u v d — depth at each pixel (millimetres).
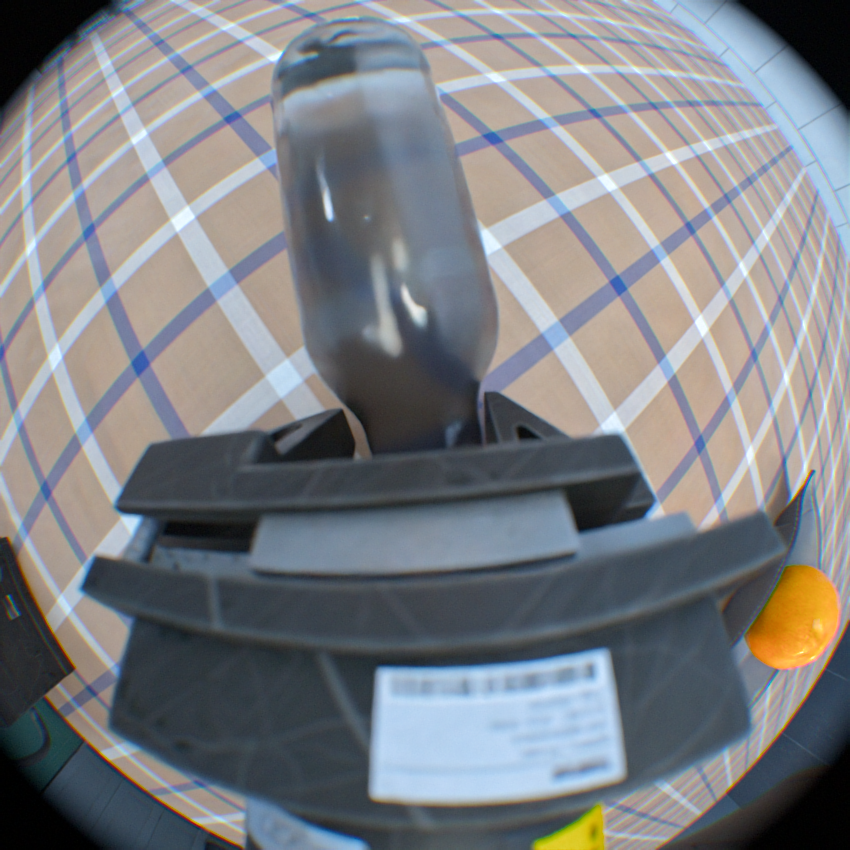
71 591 94
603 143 129
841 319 193
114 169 92
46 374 92
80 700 90
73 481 96
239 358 108
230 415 108
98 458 99
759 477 150
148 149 94
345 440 95
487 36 118
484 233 119
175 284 103
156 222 99
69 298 93
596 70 130
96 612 97
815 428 168
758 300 149
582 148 126
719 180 146
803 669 218
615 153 130
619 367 129
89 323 96
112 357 99
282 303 110
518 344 122
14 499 87
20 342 87
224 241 105
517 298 122
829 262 192
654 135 136
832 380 179
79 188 88
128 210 96
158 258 101
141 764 95
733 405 143
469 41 117
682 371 135
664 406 133
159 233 100
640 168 132
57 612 92
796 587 105
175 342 104
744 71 186
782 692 205
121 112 87
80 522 97
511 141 121
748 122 168
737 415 144
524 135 122
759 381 148
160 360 103
